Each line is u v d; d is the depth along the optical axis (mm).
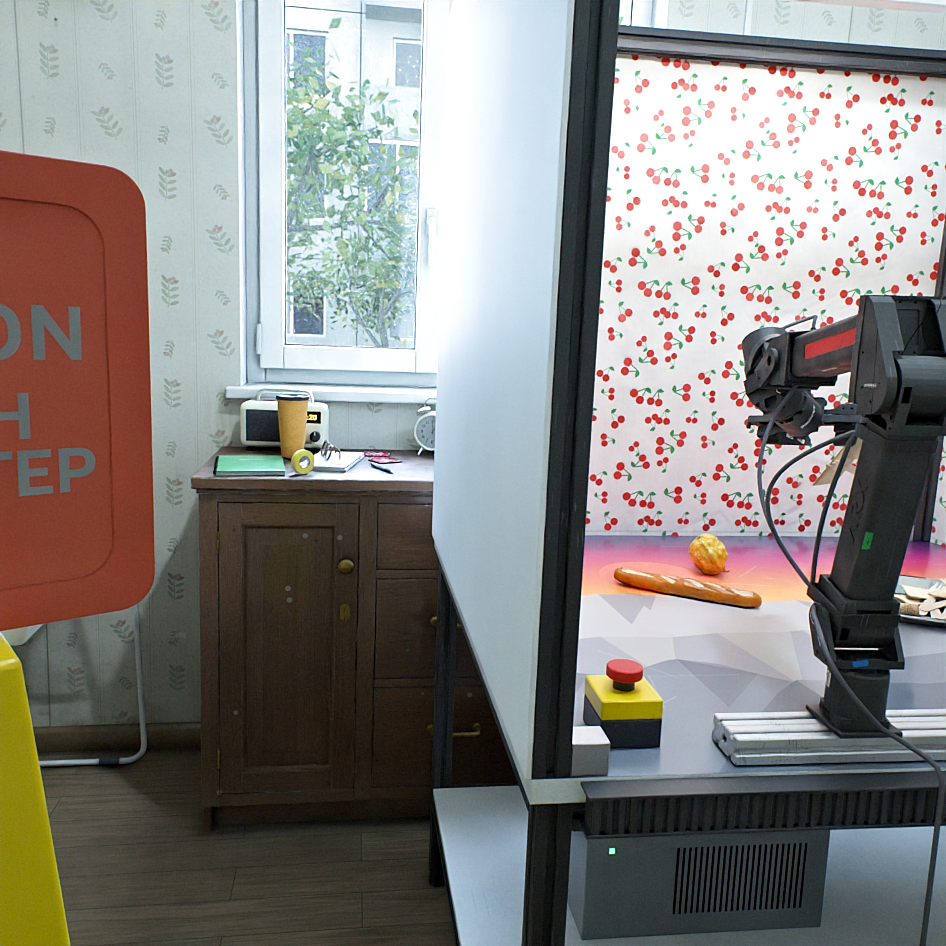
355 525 1965
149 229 2217
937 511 1905
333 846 2025
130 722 2431
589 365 796
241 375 2327
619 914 1424
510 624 946
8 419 468
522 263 911
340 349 2429
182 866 1936
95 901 1817
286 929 1752
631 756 914
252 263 2379
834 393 1877
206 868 1932
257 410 2230
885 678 912
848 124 1780
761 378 1114
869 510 875
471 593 1236
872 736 913
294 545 1955
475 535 1207
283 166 2330
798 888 1462
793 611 1408
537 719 850
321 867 1948
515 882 1559
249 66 2294
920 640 1301
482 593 1139
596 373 1797
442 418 1642
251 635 1984
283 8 2281
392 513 1972
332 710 2035
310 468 1973
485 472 1129
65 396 484
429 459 2237
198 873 1914
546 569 824
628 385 1811
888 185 1814
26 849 457
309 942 1719
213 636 1964
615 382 1806
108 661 2394
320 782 2061
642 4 2399
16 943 457
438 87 2345
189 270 2247
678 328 1804
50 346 475
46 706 2392
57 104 2141
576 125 757
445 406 1596
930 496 1908
